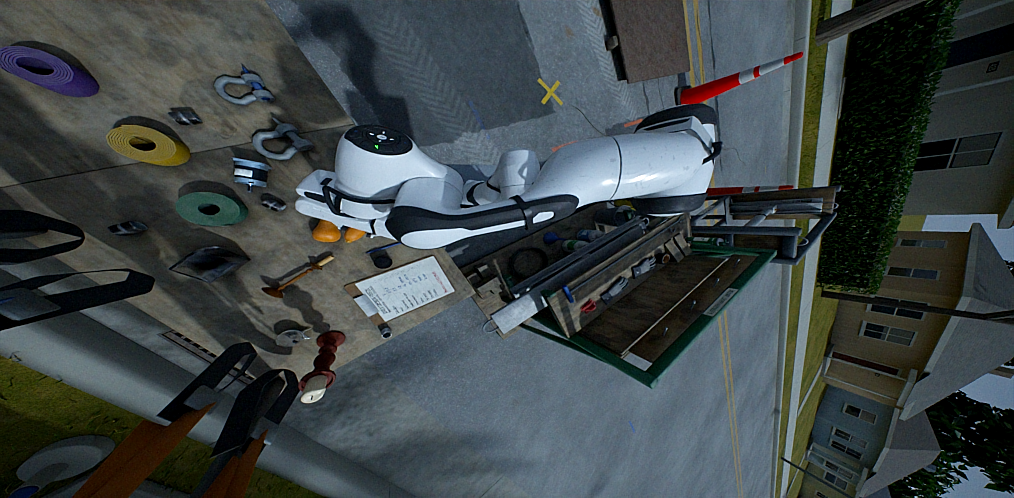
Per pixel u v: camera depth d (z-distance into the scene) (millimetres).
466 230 300
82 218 488
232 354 531
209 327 607
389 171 281
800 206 2208
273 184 619
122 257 521
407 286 827
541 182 284
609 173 278
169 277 560
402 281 816
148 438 347
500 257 1889
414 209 282
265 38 567
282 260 654
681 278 1533
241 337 641
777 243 1785
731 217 2684
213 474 429
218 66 540
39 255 402
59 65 421
